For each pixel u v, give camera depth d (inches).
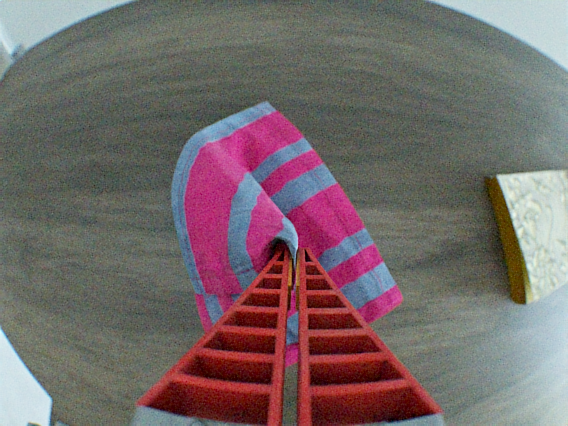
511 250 6.70
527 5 8.89
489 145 8.39
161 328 6.42
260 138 7.73
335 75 9.15
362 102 8.75
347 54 9.59
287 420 5.69
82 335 6.16
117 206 7.50
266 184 7.53
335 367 2.28
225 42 9.83
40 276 6.65
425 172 7.93
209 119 8.47
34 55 11.43
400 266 7.01
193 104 8.70
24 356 5.55
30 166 8.08
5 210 7.42
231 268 4.43
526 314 6.36
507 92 9.55
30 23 9.92
